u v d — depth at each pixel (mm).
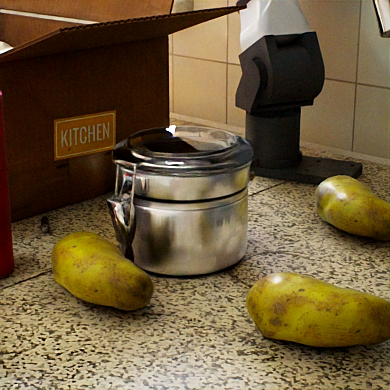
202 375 583
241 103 982
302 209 892
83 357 606
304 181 972
